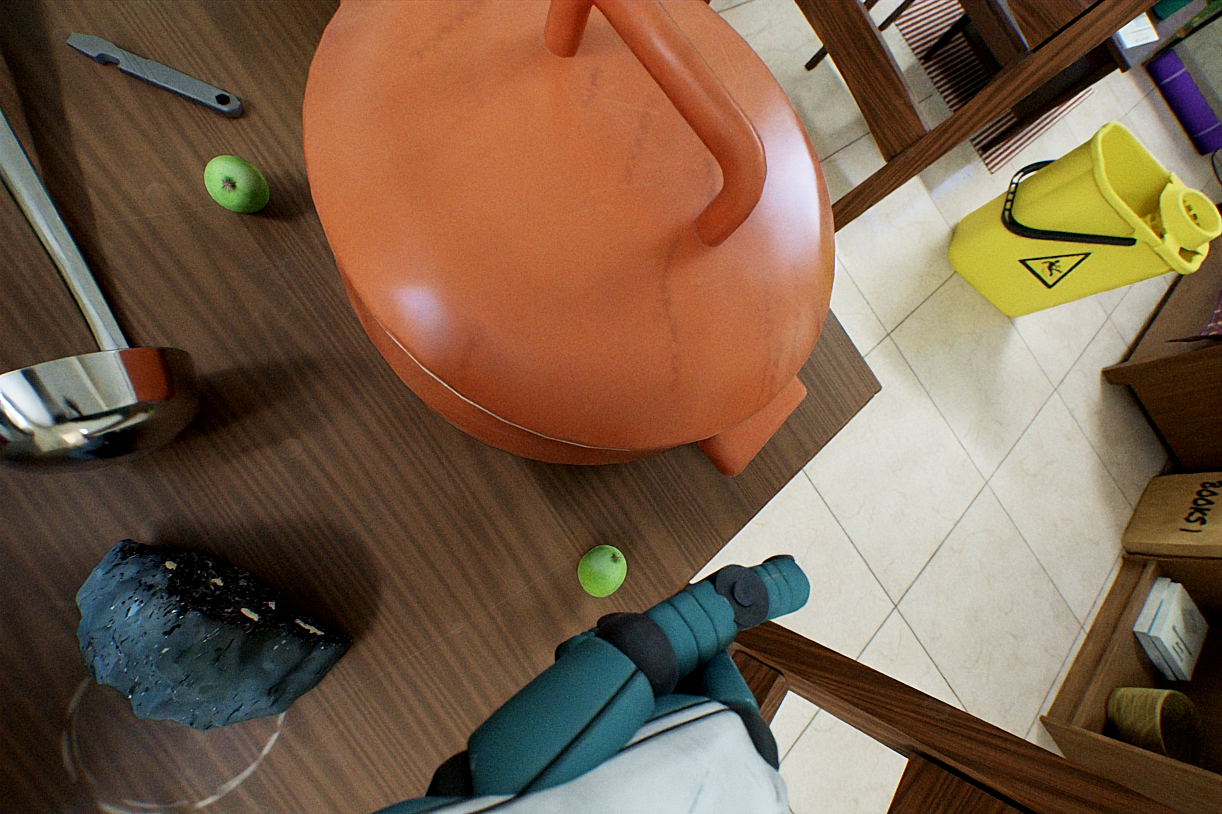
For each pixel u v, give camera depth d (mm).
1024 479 1563
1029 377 1674
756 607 120
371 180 143
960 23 1679
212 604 177
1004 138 1760
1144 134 2348
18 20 224
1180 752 1313
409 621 231
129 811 187
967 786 218
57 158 219
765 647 344
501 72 158
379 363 249
